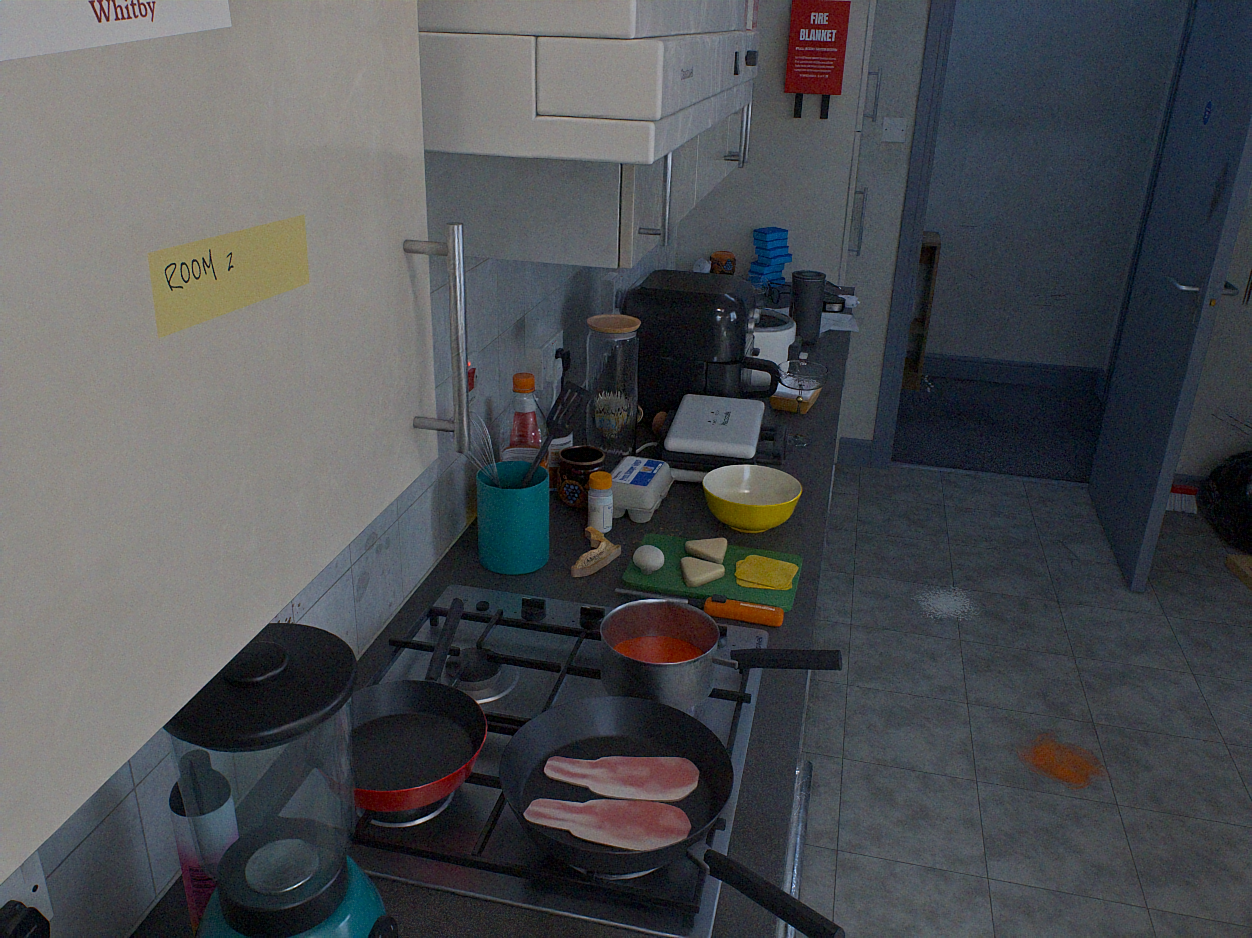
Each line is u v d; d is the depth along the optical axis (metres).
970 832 2.447
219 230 0.501
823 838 2.415
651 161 0.732
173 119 0.459
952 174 5.188
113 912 0.988
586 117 0.733
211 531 0.524
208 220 0.492
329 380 0.625
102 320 0.430
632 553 1.750
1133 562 3.493
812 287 2.812
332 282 0.615
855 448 4.393
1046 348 5.405
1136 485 3.564
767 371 2.280
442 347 1.625
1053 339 5.379
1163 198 3.649
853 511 4.018
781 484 1.892
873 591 3.462
